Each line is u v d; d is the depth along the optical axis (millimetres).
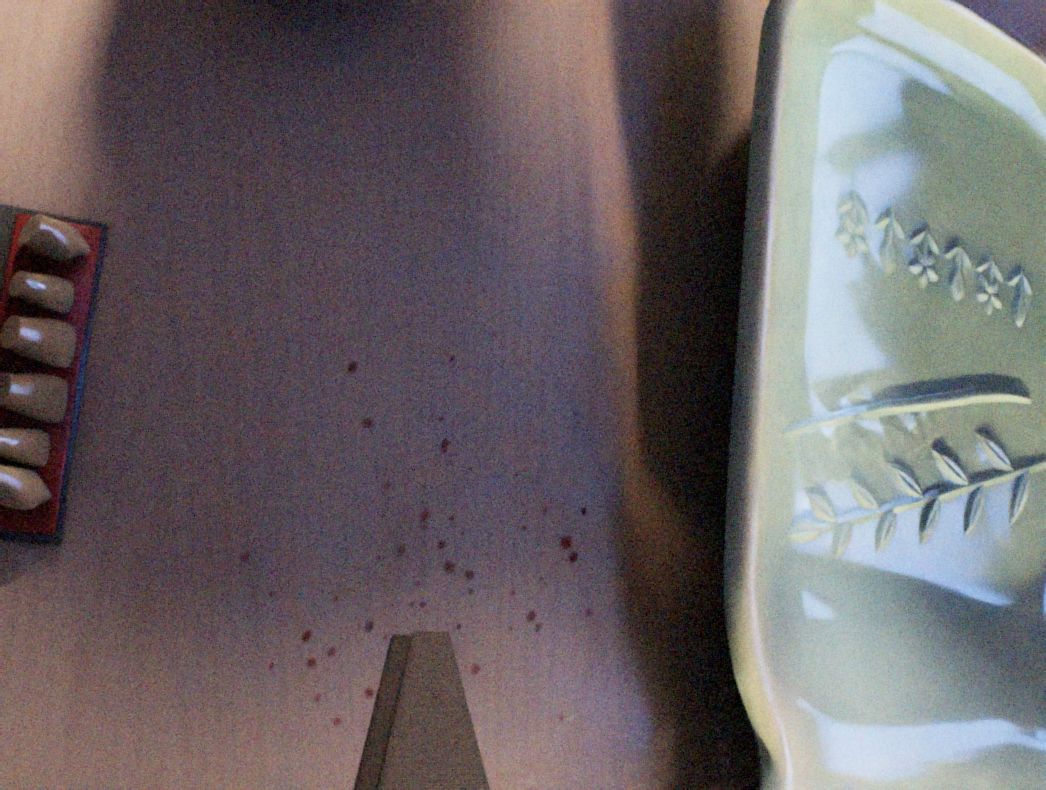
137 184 203
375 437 215
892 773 231
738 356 230
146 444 196
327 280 217
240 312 208
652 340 247
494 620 220
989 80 293
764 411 228
